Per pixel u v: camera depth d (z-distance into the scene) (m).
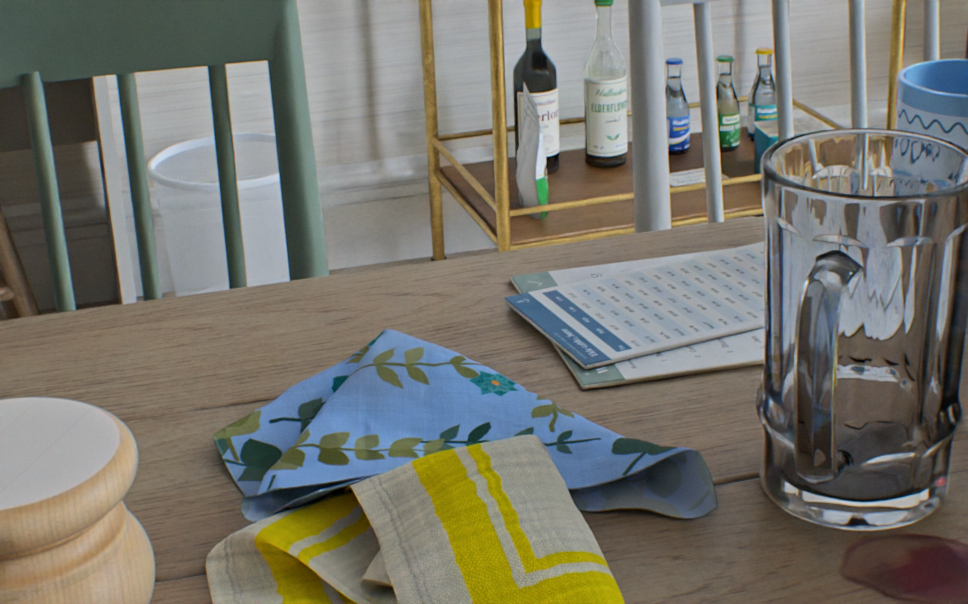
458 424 0.761
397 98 2.888
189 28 1.195
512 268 0.963
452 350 0.863
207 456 0.767
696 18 1.343
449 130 2.935
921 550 0.668
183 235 2.597
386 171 2.921
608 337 0.855
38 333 0.904
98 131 2.328
